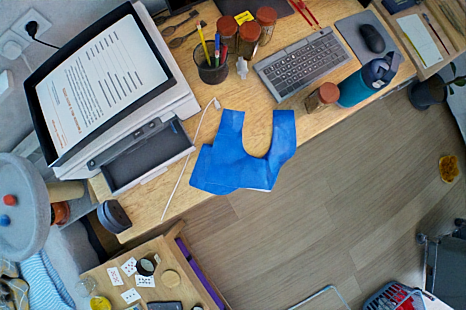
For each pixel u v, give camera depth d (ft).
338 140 4.282
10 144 2.248
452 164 3.891
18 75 1.524
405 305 3.655
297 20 1.914
